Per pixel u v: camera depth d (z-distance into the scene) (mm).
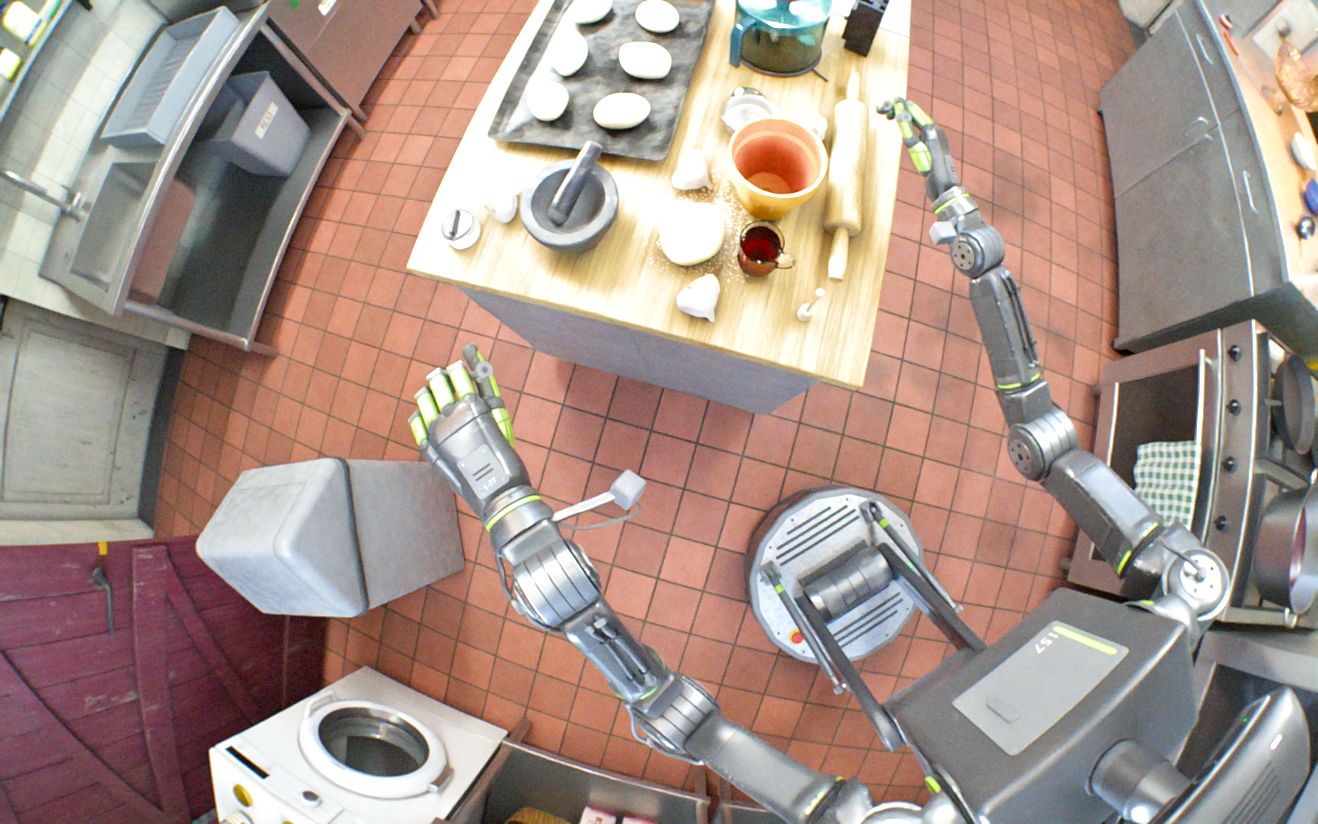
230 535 839
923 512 1587
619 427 1671
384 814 888
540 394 1697
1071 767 288
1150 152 1337
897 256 1710
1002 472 1589
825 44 850
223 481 1712
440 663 1583
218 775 737
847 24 785
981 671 486
